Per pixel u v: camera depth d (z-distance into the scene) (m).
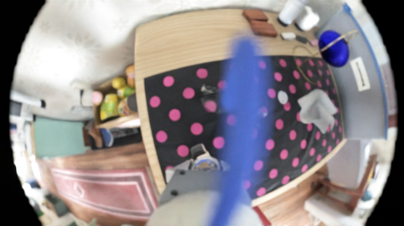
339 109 0.233
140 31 0.237
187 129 0.217
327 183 0.727
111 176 0.898
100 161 0.914
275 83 0.230
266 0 0.222
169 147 0.213
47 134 0.357
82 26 0.141
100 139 0.888
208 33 0.239
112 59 0.347
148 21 0.254
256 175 0.211
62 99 0.368
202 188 0.090
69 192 0.804
